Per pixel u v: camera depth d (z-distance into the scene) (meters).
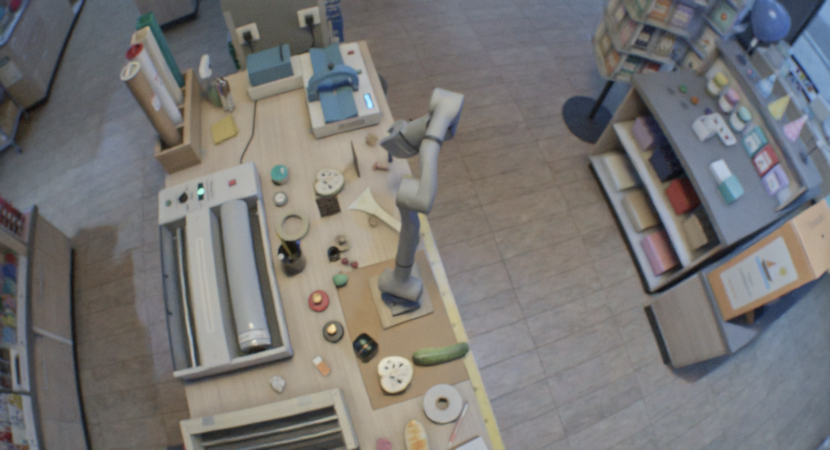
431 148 0.879
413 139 1.092
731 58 1.612
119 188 2.359
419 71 2.833
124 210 2.301
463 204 2.447
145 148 2.490
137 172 2.413
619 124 2.197
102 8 3.190
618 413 2.020
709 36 1.946
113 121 2.575
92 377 1.870
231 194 1.285
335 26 2.170
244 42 1.532
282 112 1.541
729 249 1.985
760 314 1.569
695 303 1.784
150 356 1.973
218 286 1.171
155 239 2.242
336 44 1.572
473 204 2.451
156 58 1.161
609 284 2.309
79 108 2.627
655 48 1.932
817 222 1.133
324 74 1.373
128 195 2.343
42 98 2.577
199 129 1.469
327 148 1.486
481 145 2.615
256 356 1.098
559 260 2.349
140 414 1.836
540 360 2.125
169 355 1.990
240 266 1.163
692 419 2.001
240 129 1.503
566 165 2.603
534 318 2.212
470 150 2.595
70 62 2.858
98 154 2.456
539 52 3.004
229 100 1.485
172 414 1.865
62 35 2.790
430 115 0.971
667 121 1.731
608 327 2.209
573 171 2.590
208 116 1.523
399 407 1.166
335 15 2.117
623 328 2.210
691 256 1.905
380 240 1.363
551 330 2.190
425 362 1.187
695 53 2.117
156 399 1.884
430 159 0.873
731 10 1.700
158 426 1.826
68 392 1.634
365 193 1.422
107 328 1.999
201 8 3.093
